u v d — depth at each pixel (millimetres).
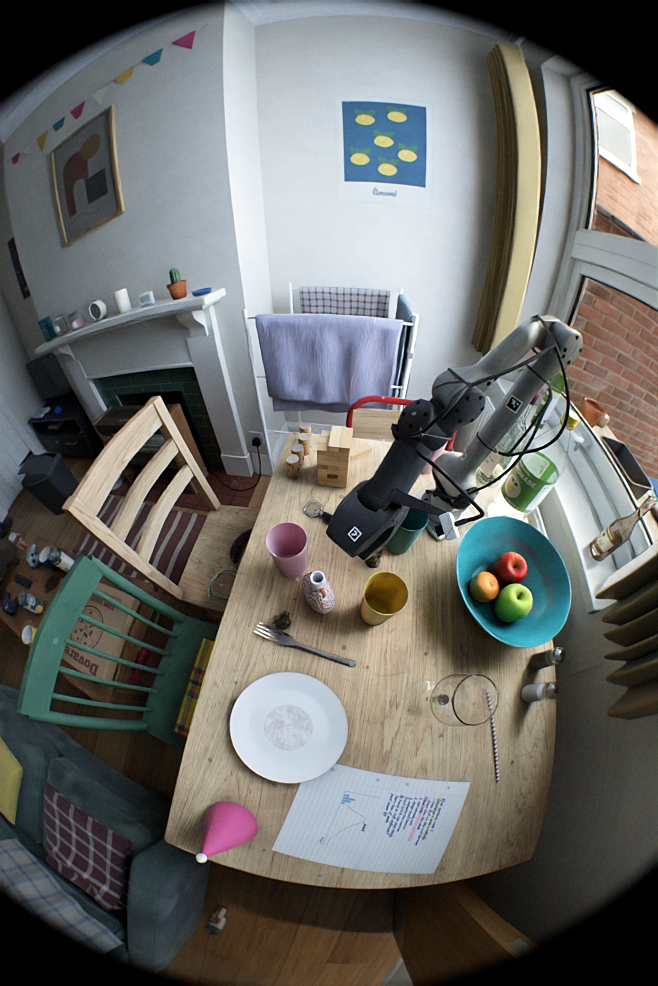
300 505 666
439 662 426
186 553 1406
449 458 544
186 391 1336
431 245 852
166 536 1475
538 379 341
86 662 619
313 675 427
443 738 335
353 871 175
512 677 383
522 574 443
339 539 420
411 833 221
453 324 1125
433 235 812
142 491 663
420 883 134
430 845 195
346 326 709
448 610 488
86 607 741
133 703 893
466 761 298
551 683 300
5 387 1391
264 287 1084
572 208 339
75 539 1460
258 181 692
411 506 379
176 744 517
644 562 243
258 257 939
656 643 176
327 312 1146
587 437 618
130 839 275
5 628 985
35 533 1482
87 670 602
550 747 269
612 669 289
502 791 240
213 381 1229
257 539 608
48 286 803
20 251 563
